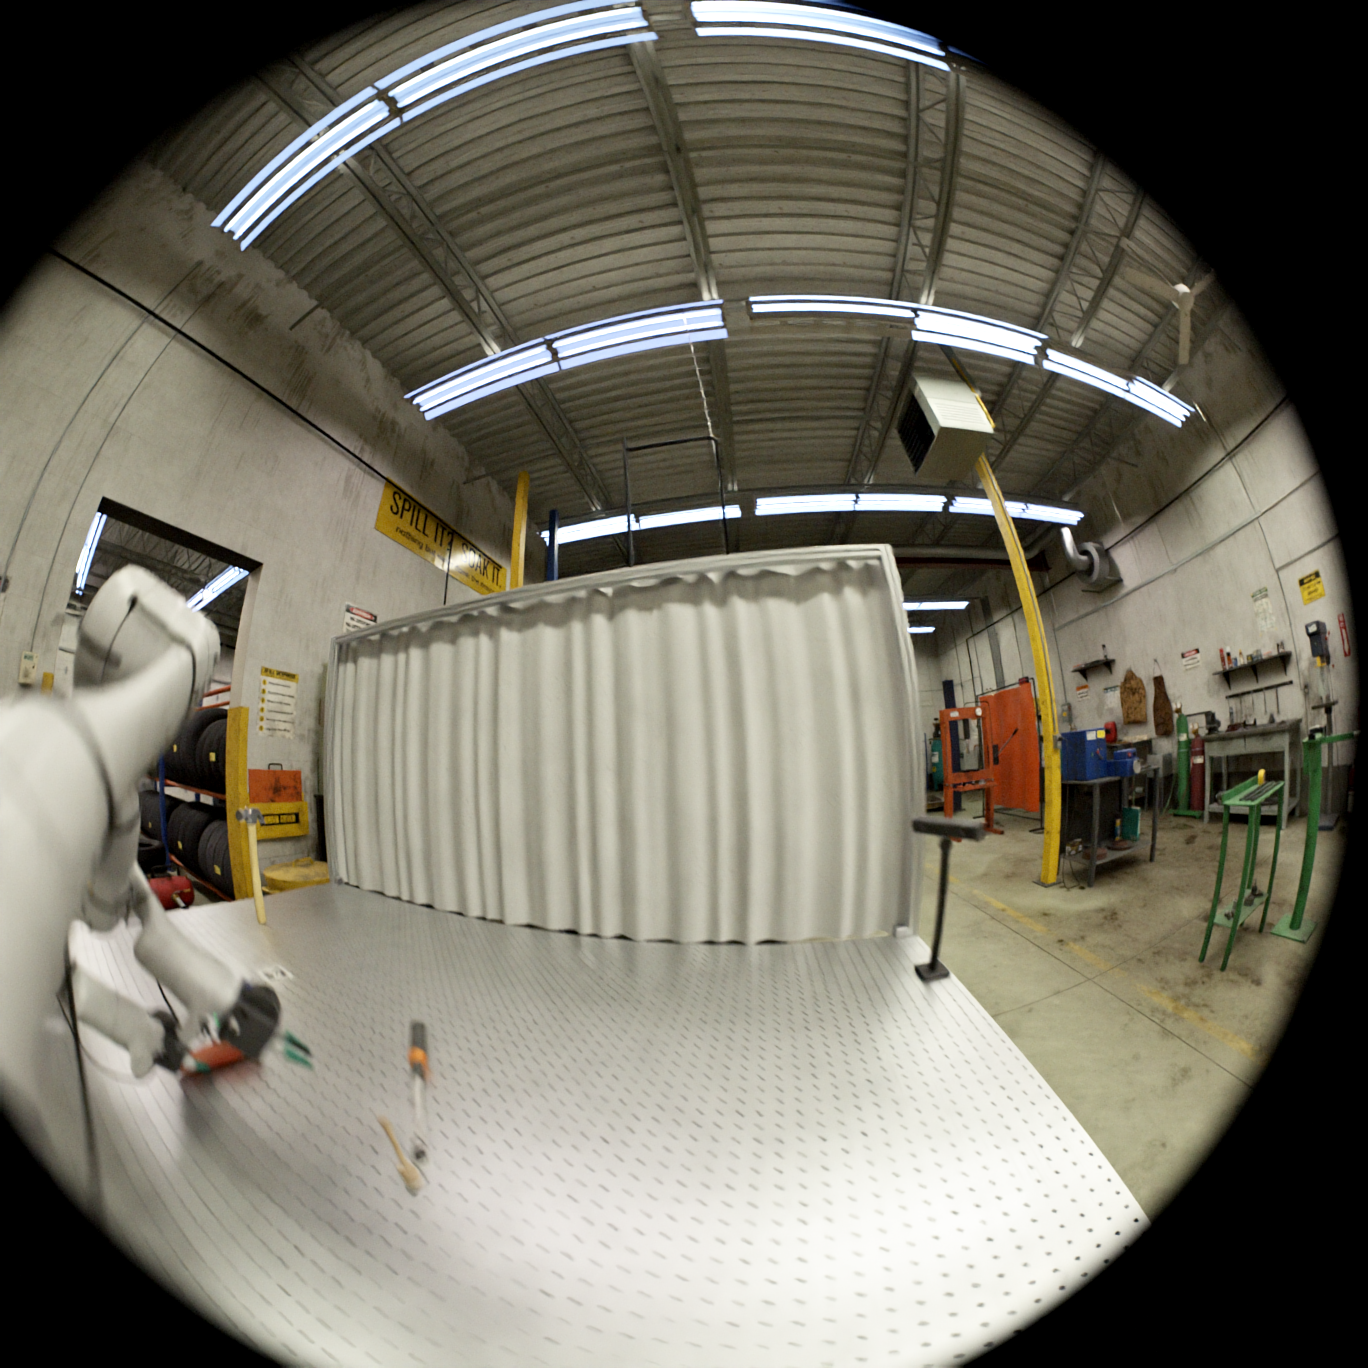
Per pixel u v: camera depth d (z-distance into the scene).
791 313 1.837
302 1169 0.166
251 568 1.915
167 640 0.154
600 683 1.090
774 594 0.989
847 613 0.925
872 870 0.834
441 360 2.745
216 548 1.589
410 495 3.250
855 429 3.618
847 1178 0.200
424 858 1.222
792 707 0.949
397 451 3.018
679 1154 0.290
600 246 1.799
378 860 1.282
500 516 4.880
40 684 0.573
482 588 4.479
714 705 0.998
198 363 1.029
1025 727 3.658
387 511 2.985
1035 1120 0.143
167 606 0.158
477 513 4.369
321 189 0.707
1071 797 2.041
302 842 2.129
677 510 4.448
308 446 2.091
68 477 0.517
